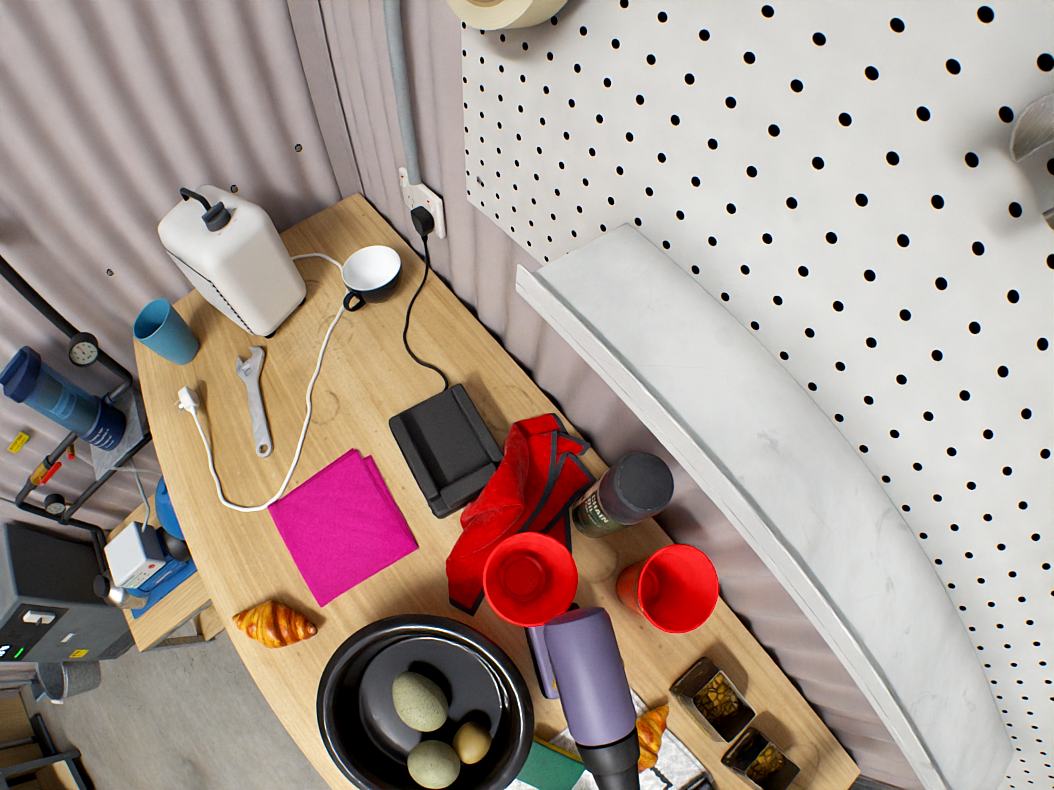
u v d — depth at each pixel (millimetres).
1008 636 108
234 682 1071
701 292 229
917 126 80
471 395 597
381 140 554
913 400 145
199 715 985
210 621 1098
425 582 488
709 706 418
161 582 802
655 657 462
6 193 224
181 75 359
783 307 191
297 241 711
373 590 478
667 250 237
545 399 601
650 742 384
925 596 157
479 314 651
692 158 180
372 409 578
